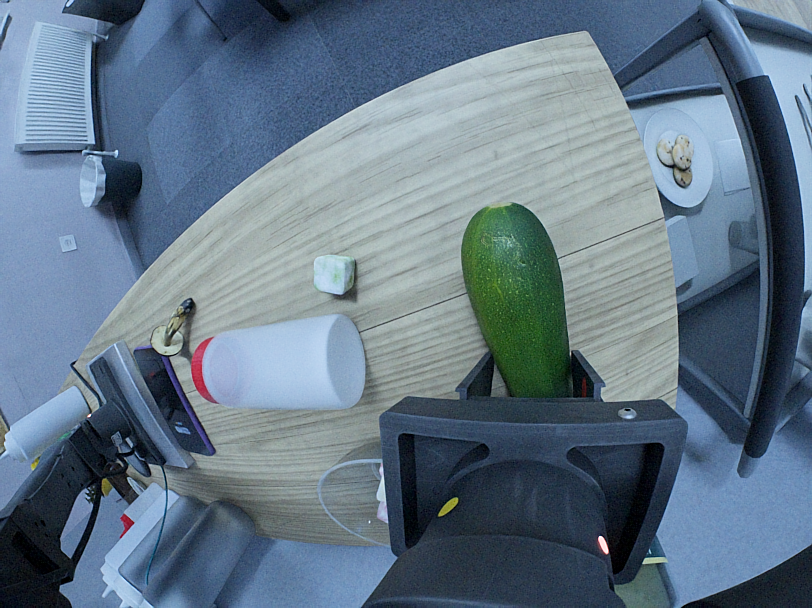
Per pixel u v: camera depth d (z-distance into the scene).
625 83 0.202
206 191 0.994
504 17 0.628
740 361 0.246
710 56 0.082
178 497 0.375
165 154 0.973
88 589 0.185
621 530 0.068
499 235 0.119
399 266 0.183
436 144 0.156
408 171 0.164
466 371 0.197
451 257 0.175
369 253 0.183
